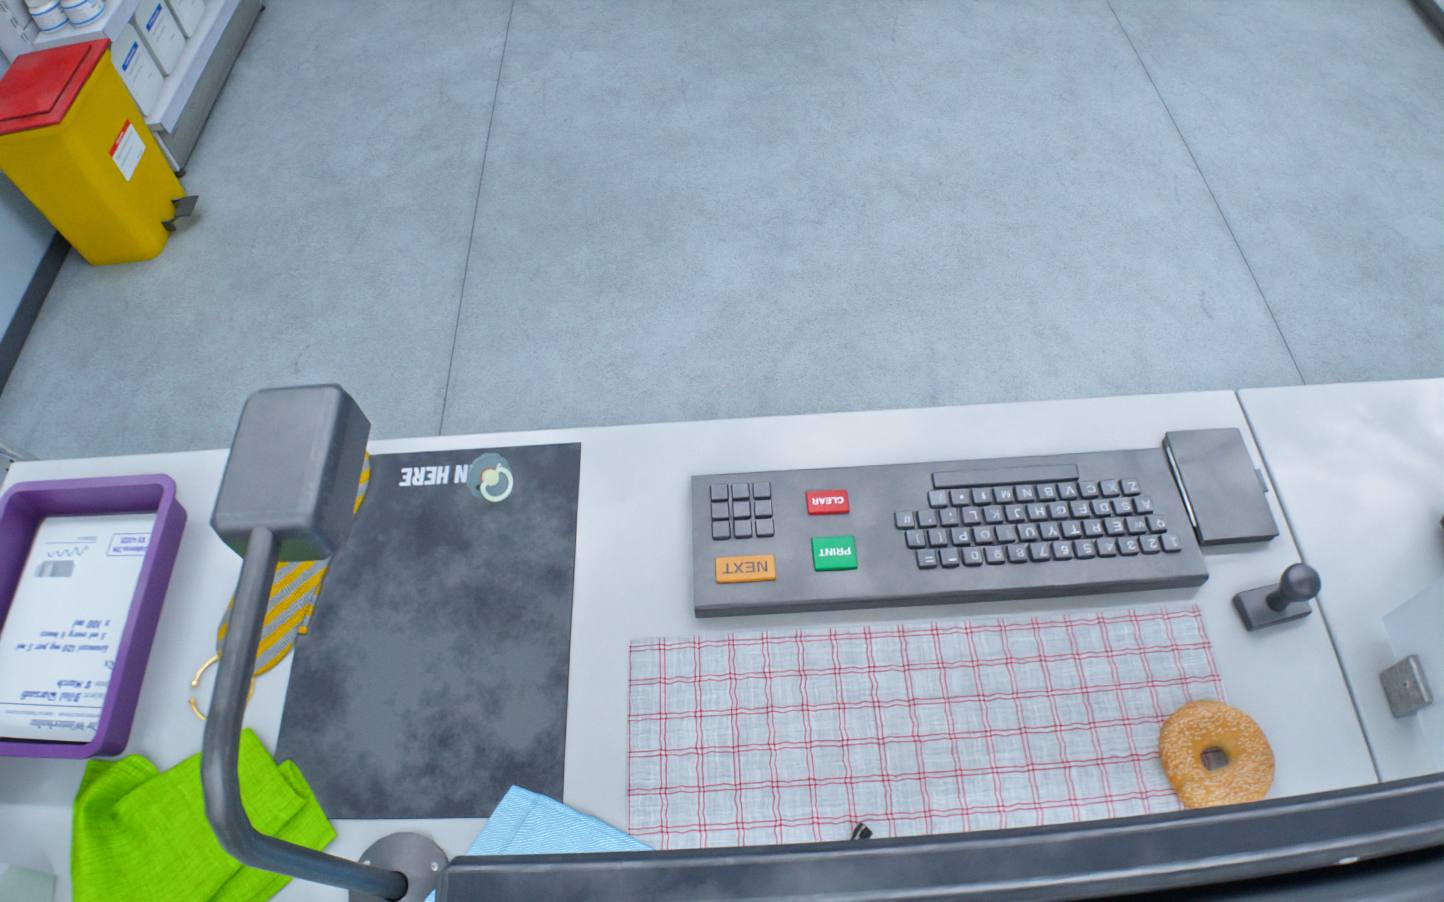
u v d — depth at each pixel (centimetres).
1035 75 253.4
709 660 69.7
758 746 65.9
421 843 62.4
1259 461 77.1
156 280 225.2
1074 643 69.0
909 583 70.4
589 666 70.0
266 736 67.8
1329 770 62.3
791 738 66.1
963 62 257.8
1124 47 260.1
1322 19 268.2
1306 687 65.9
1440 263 208.6
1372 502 74.2
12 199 212.3
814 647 69.9
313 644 71.7
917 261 215.0
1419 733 63.1
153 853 62.5
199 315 217.2
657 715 67.5
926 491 75.5
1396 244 212.6
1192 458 75.9
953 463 77.1
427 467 80.7
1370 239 213.7
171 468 82.2
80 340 215.3
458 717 68.0
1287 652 67.5
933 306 207.0
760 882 21.2
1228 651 67.9
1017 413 81.1
